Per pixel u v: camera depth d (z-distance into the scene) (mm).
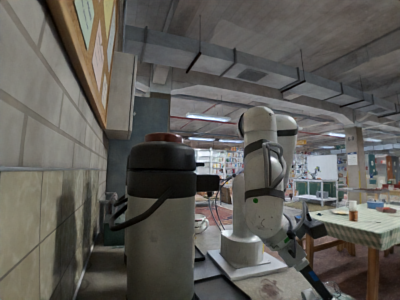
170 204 359
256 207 374
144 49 2371
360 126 5802
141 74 3579
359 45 2911
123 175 1459
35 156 234
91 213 678
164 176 361
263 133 434
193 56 2568
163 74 3431
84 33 361
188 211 382
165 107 1633
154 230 349
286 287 456
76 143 457
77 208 452
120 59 1082
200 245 766
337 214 1891
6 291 148
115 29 1006
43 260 237
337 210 2000
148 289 335
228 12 2482
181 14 2155
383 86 4299
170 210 358
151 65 3650
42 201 239
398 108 4445
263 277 512
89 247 631
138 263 348
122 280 487
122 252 669
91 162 704
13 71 168
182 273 357
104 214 1345
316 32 2732
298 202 7194
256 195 369
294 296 416
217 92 4345
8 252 156
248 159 443
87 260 577
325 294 366
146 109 1576
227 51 2668
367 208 2102
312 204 6657
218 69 2902
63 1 218
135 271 349
